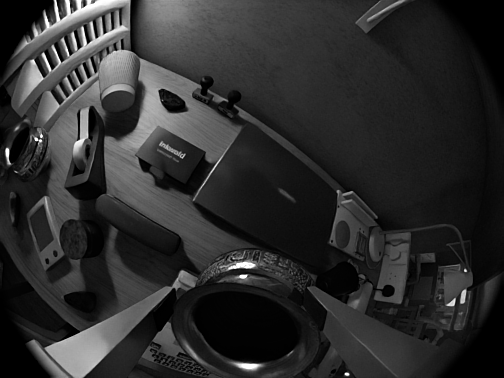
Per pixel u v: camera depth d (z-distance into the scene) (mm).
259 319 141
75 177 144
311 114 324
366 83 199
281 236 300
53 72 86
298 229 320
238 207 280
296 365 59
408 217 422
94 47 142
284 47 213
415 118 183
